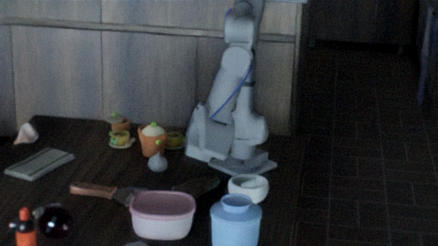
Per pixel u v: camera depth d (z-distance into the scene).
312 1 6.068
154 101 3.919
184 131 2.454
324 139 4.483
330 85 5.404
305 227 3.505
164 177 2.137
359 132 4.599
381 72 5.724
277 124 3.859
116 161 2.226
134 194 1.876
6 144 2.316
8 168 2.128
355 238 3.421
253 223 1.718
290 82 3.777
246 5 1.907
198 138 1.888
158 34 3.799
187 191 2.031
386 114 4.897
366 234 3.457
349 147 4.382
